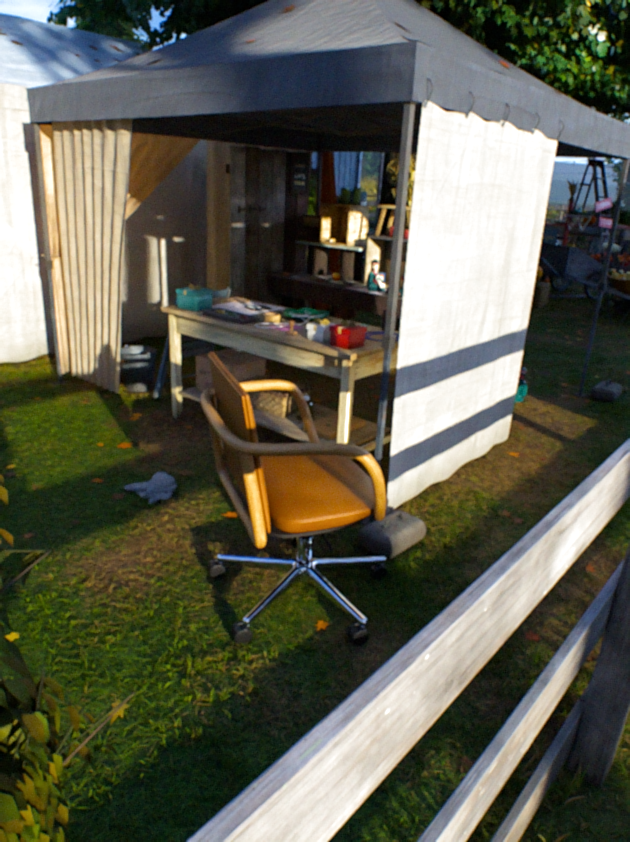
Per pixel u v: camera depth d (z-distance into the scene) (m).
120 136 3.706
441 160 2.630
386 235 5.790
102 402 4.483
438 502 3.272
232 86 2.939
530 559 0.878
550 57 6.676
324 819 0.583
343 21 3.196
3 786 0.761
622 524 3.161
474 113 2.730
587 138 3.813
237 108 2.945
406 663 0.647
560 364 6.141
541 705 1.233
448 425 3.363
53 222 4.523
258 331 3.473
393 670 0.637
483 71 2.697
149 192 5.044
